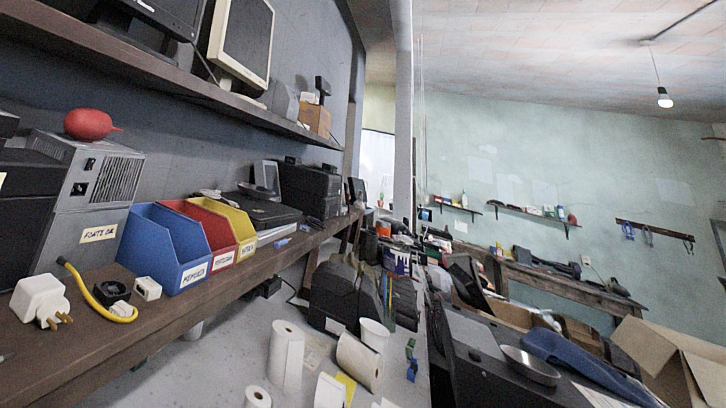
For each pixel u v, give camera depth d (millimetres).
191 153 941
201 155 985
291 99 1094
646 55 2716
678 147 3842
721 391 1180
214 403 545
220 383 591
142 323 389
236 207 854
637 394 690
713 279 3356
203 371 610
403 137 2831
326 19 2369
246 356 682
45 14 360
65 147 474
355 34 3513
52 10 367
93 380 332
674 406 1322
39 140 514
